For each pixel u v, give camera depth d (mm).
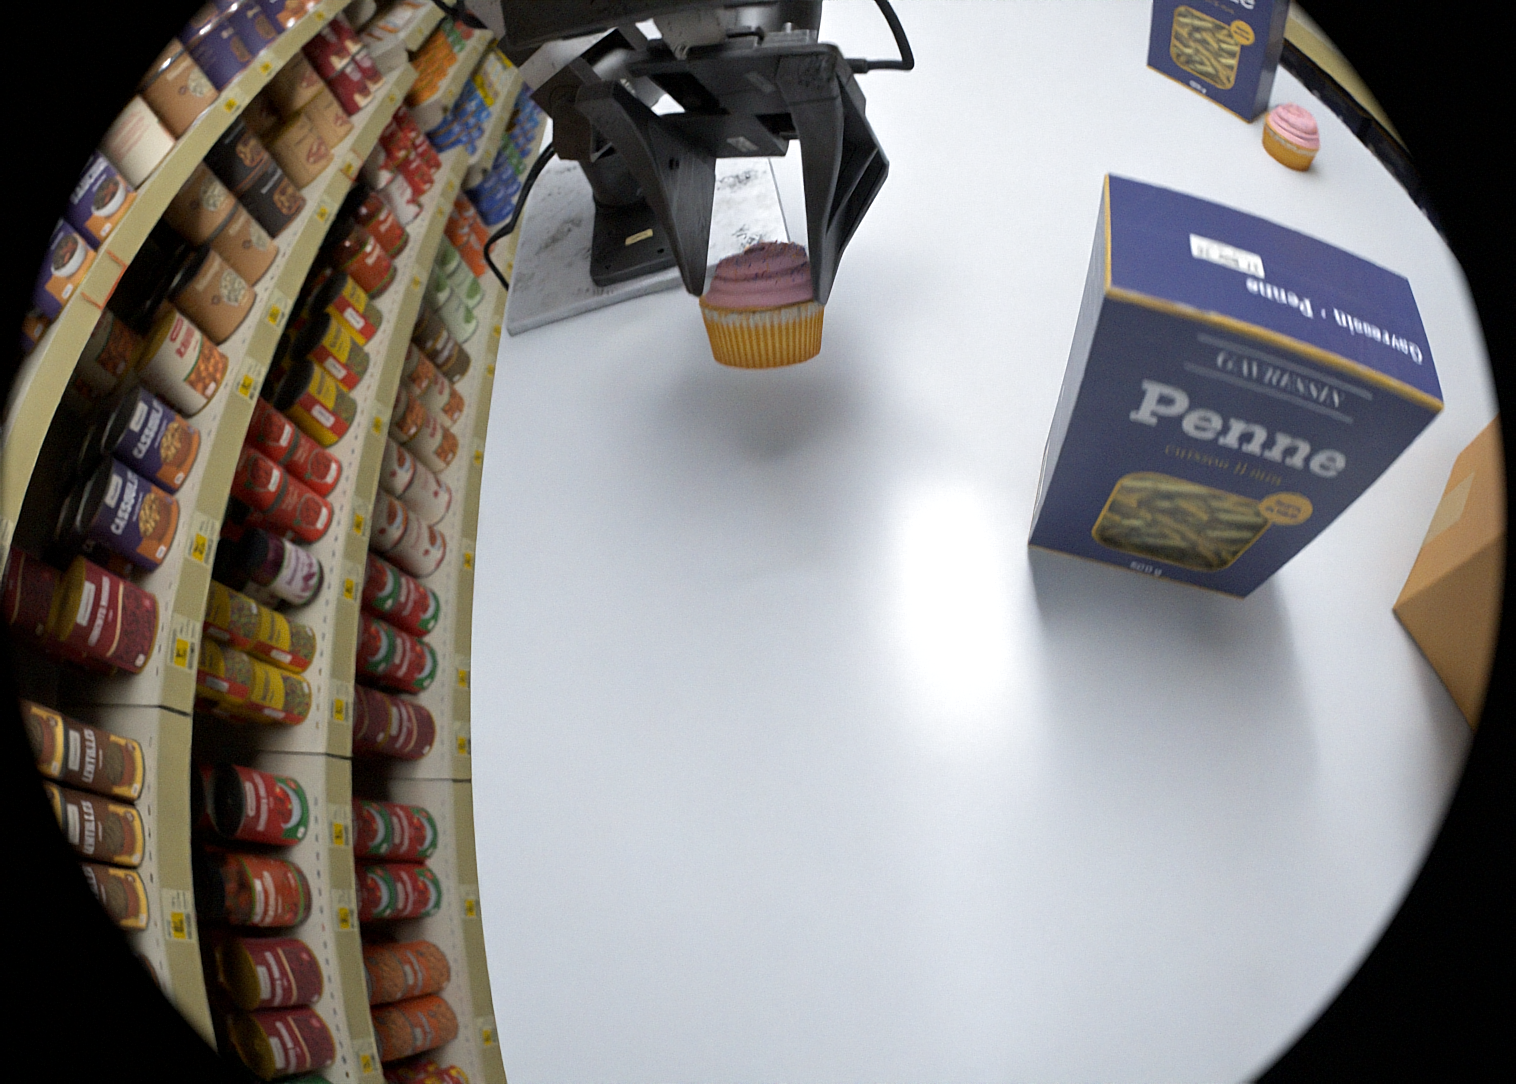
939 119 488
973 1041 230
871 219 448
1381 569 261
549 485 412
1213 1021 196
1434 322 302
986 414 364
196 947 385
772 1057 247
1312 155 367
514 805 330
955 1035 234
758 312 295
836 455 374
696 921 286
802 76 199
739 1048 252
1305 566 279
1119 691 286
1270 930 208
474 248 1407
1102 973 229
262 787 614
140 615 487
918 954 257
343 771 722
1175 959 220
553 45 332
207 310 649
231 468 629
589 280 468
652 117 258
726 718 327
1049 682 297
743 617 348
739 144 295
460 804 953
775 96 237
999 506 340
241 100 594
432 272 1217
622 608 365
